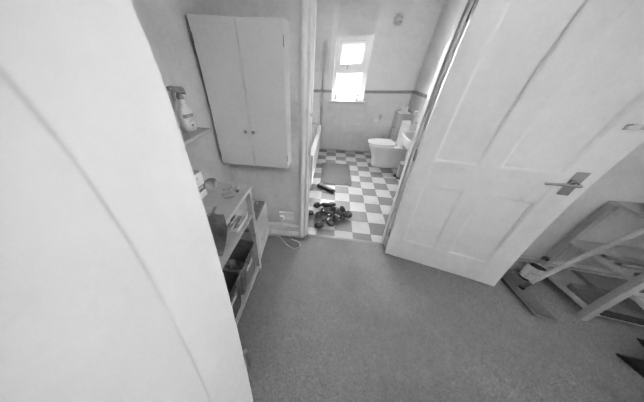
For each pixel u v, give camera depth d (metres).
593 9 1.033
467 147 1.386
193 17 1.236
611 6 1.022
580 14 1.044
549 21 1.075
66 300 0.148
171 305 0.232
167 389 0.256
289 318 1.542
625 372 1.471
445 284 1.810
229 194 1.281
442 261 1.862
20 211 0.124
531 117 1.225
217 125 1.549
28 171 0.125
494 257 1.683
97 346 0.171
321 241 2.183
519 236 1.547
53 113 0.128
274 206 2.069
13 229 0.123
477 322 1.583
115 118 0.157
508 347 1.482
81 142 0.140
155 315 0.218
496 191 1.450
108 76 0.152
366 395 1.238
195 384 0.312
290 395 1.229
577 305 1.763
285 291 1.712
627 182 1.516
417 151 1.502
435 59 3.106
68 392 0.162
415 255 1.932
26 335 0.136
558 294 1.820
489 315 1.631
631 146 1.190
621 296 1.518
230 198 1.295
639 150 1.421
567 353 1.501
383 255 2.042
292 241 2.179
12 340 0.132
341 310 1.594
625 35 1.052
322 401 1.213
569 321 1.660
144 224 0.186
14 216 0.123
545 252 1.864
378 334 1.473
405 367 1.343
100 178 0.150
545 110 1.206
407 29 3.327
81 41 0.140
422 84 3.417
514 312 1.667
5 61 0.115
